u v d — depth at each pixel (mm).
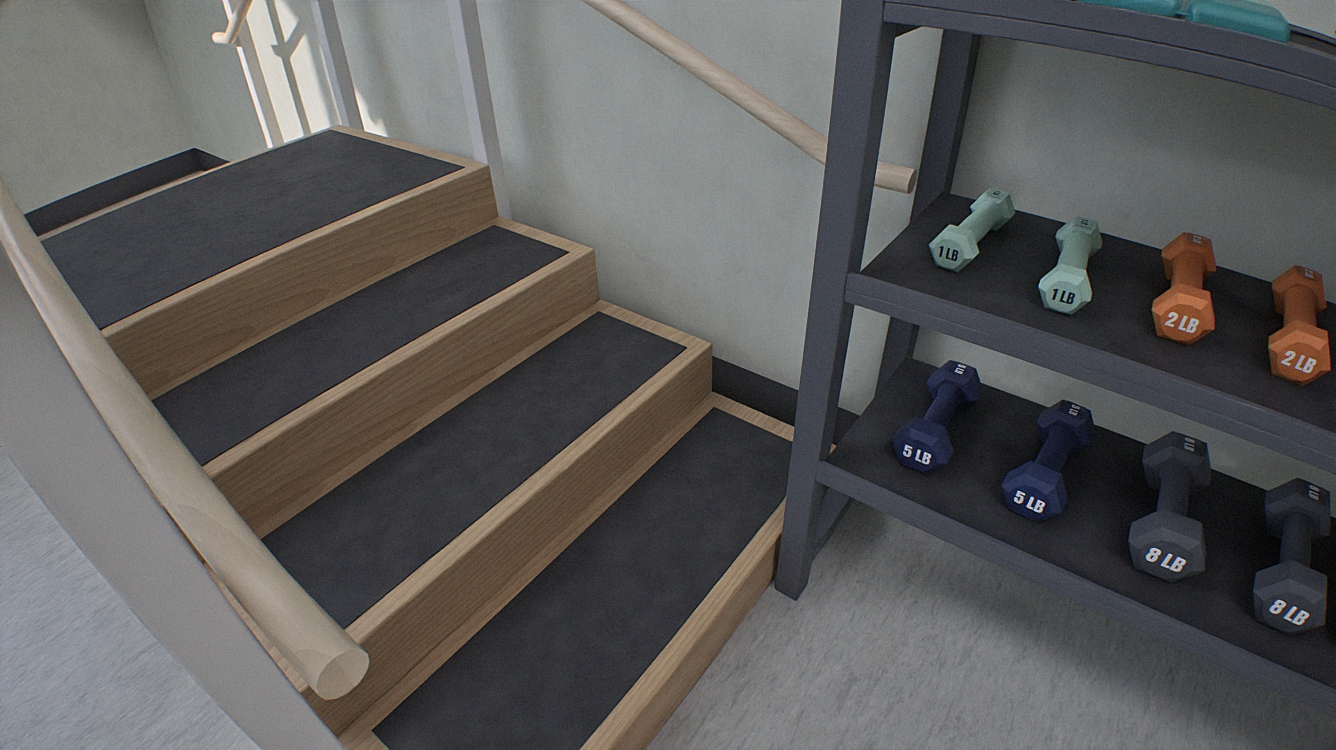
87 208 2497
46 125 2265
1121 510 803
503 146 1494
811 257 1147
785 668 972
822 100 993
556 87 1306
